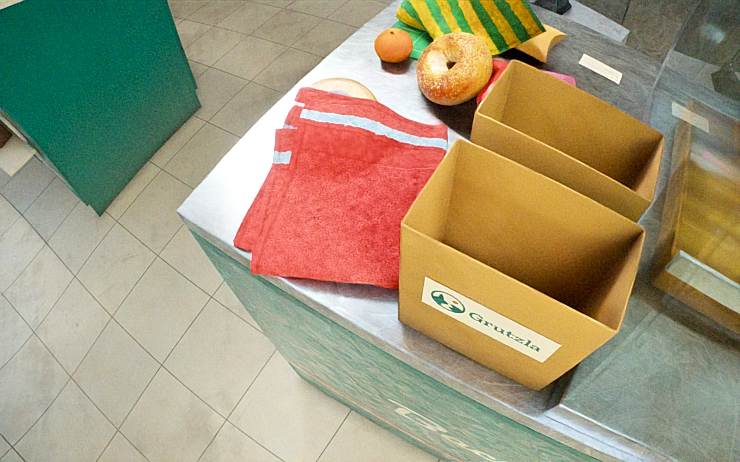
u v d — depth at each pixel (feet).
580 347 1.018
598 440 1.312
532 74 1.338
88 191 5.030
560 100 1.350
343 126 1.771
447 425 2.209
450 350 1.512
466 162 1.219
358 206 1.749
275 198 1.794
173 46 5.238
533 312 1.013
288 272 1.631
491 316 1.143
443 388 1.625
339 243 1.669
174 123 6.016
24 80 3.573
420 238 1.031
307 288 1.640
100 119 4.715
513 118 1.535
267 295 2.021
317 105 1.830
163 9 4.724
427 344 1.525
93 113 4.565
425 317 1.402
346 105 1.841
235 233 1.763
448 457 3.448
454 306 1.216
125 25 4.339
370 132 1.810
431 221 1.310
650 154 1.269
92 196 5.134
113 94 4.723
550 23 2.497
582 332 0.959
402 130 1.913
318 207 1.751
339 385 3.150
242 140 2.014
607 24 3.631
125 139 5.278
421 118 2.050
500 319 1.129
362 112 1.828
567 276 1.360
